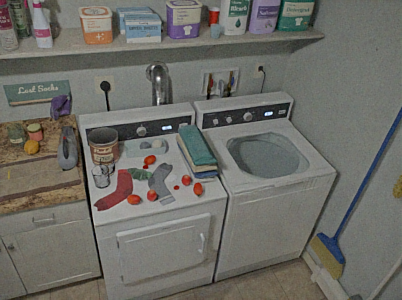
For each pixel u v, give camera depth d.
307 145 2.154
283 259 2.475
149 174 1.807
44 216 1.758
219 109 2.126
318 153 2.097
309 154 2.083
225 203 1.813
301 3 1.877
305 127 2.322
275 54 2.312
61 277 2.128
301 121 2.355
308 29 2.023
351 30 1.808
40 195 1.681
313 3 1.907
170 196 1.731
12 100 1.895
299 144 2.156
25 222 1.740
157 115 2.010
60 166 1.792
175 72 2.143
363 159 1.869
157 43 1.689
